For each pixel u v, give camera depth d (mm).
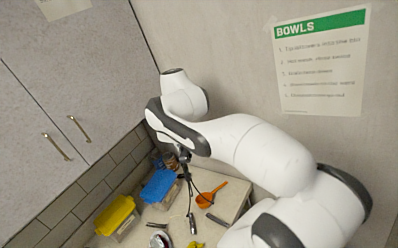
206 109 593
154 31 807
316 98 636
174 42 789
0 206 544
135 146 1270
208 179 1169
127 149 1226
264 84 699
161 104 539
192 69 824
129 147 1236
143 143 1316
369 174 700
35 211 608
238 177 1118
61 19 607
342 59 538
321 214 320
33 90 573
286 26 559
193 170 1259
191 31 721
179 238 951
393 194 699
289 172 319
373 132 610
